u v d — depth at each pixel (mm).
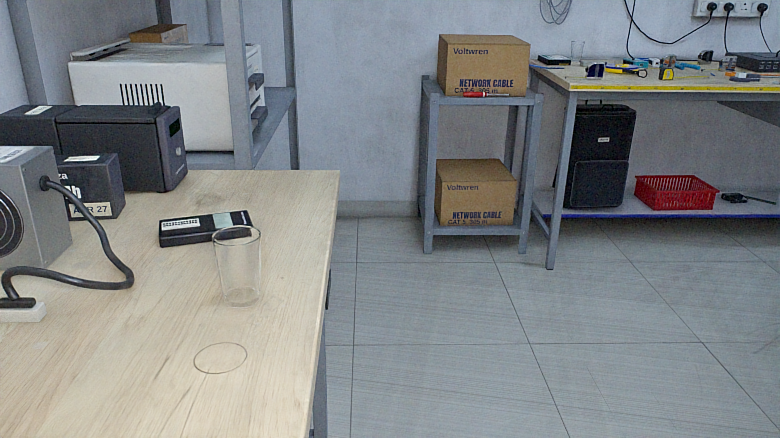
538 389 1811
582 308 2246
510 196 2609
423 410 1717
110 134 1028
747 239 2848
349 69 2737
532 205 2820
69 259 832
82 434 525
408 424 1664
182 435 526
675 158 2962
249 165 1308
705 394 1802
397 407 1728
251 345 651
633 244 2776
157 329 677
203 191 1087
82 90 1301
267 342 657
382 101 2800
